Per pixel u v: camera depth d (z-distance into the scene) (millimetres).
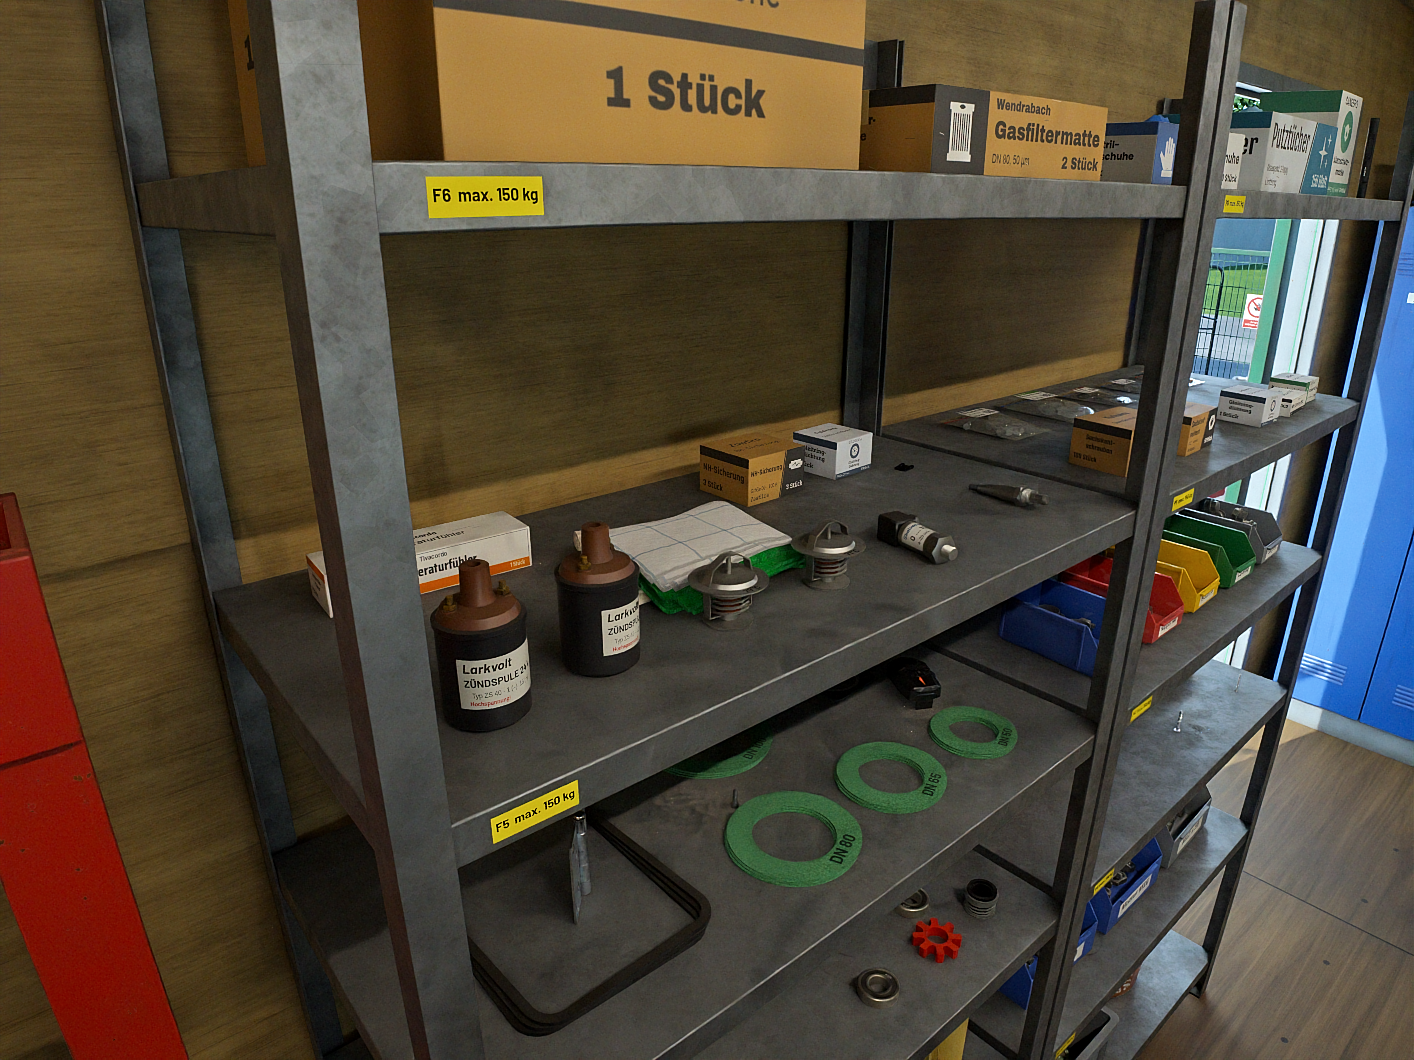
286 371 806
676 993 747
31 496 699
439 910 505
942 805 982
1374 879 2405
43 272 665
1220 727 1648
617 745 576
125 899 516
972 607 815
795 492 1060
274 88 349
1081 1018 1451
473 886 865
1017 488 1010
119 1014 530
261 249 764
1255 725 1658
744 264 1126
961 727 1127
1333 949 2177
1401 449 2714
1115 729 1138
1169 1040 1951
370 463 410
